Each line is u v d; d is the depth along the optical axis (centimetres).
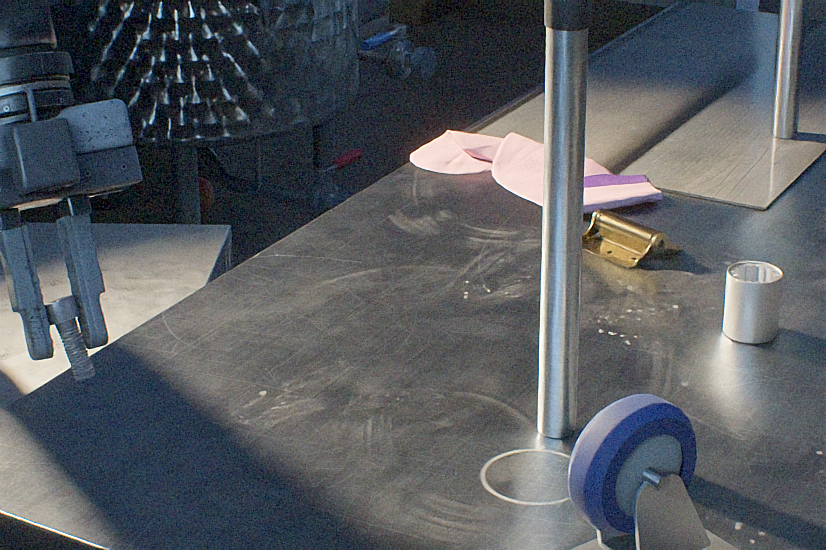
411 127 411.1
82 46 313.4
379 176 381.8
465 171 157.6
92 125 95.3
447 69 452.3
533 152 158.2
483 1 497.0
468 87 438.4
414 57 330.8
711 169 157.3
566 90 103.5
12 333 164.6
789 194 152.4
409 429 114.7
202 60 309.5
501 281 136.1
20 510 105.8
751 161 159.1
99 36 310.5
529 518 104.6
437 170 157.9
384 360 123.9
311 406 117.7
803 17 159.9
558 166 105.6
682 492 95.6
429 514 105.1
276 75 315.8
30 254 94.8
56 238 185.7
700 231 144.9
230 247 188.5
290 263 139.6
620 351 124.8
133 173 96.1
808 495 106.4
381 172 384.0
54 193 94.2
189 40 307.7
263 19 302.4
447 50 467.9
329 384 120.6
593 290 134.4
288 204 367.3
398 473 109.6
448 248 142.1
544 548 101.5
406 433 114.2
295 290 134.9
